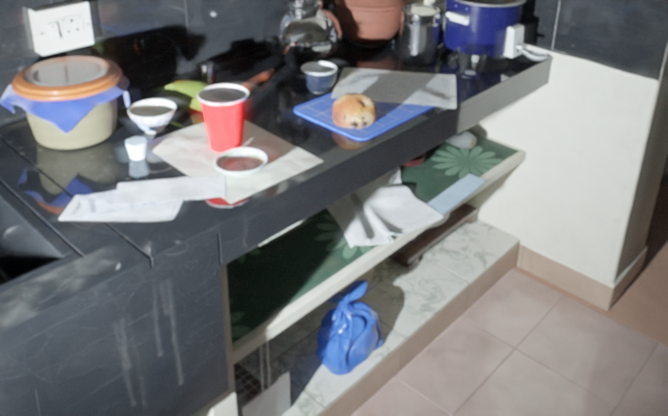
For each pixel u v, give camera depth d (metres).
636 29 1.719
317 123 1.418
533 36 1.920
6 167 1.188
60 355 0.904
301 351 1.682
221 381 1.191
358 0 1.799
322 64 1.602
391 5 1.809
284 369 1.626
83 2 1.367
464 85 1.661
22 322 0.841
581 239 2.023
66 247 0.992
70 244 1.000
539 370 1.802
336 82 1.636
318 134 1.371
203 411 1.259
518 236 2.180
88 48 1.431
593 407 1.692
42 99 1.182
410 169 1.914
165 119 1.318
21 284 0.909
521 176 2.100
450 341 1.885
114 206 1.094
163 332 1.045
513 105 2.040
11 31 1.293
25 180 1.153
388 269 1.996
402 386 1.729
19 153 1.241
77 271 0.941
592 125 1.885
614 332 1.950
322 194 1.255
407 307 1.849
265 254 1.523
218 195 1.140
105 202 1.103
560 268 2.098
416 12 1.752
